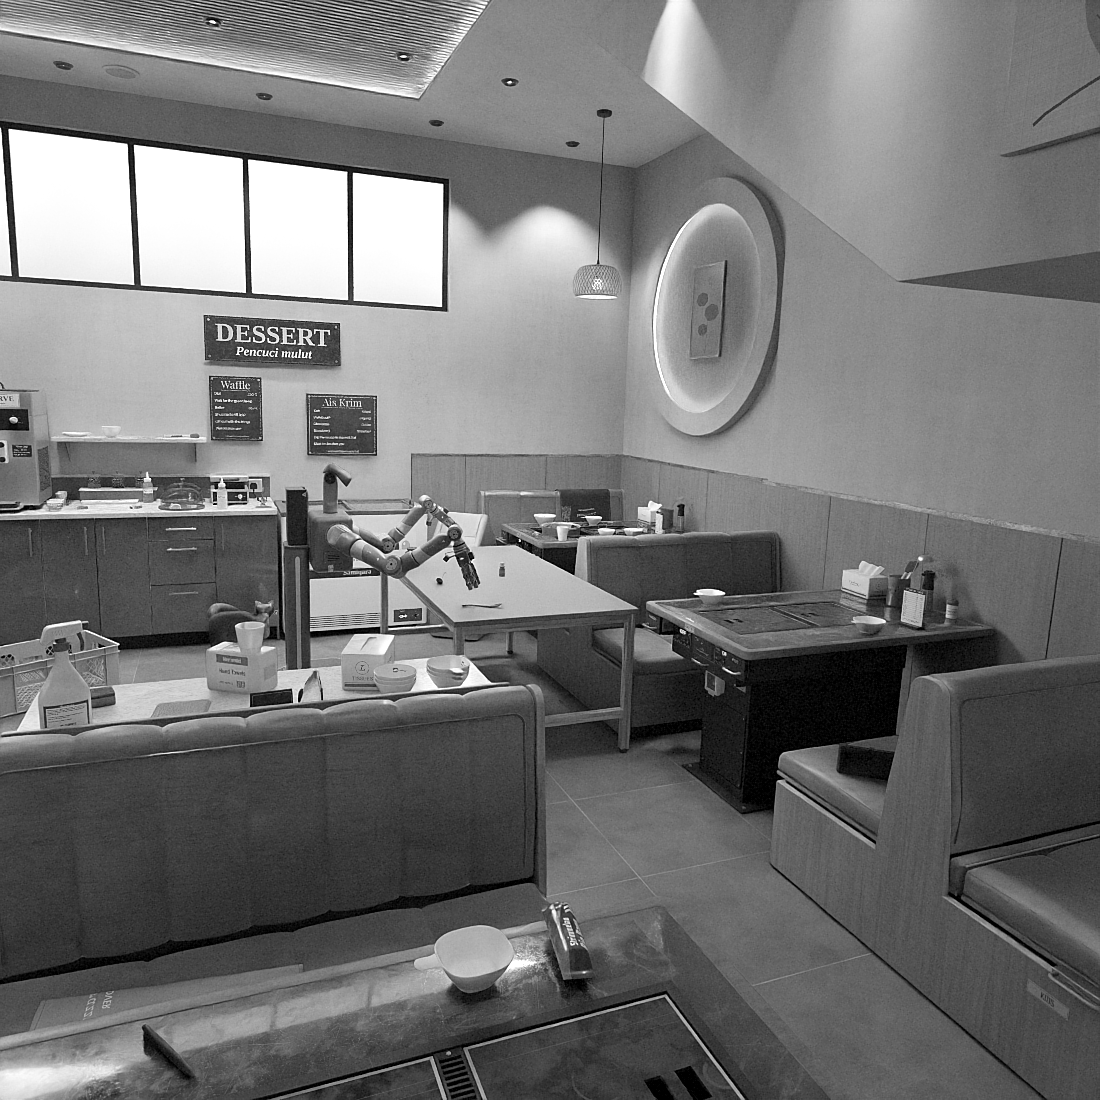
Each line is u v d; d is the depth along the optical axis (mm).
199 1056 1152
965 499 3728
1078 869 2312
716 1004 1284
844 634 3387
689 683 4187
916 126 2247
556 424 6738
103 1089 1093
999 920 2191
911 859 2420
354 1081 1121
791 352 4807
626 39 3749
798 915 2766
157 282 5588
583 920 1479
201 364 5709
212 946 1871
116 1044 1168
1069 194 1856
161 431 5687
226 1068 1133
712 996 1301
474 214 6217
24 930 1737
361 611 5735
